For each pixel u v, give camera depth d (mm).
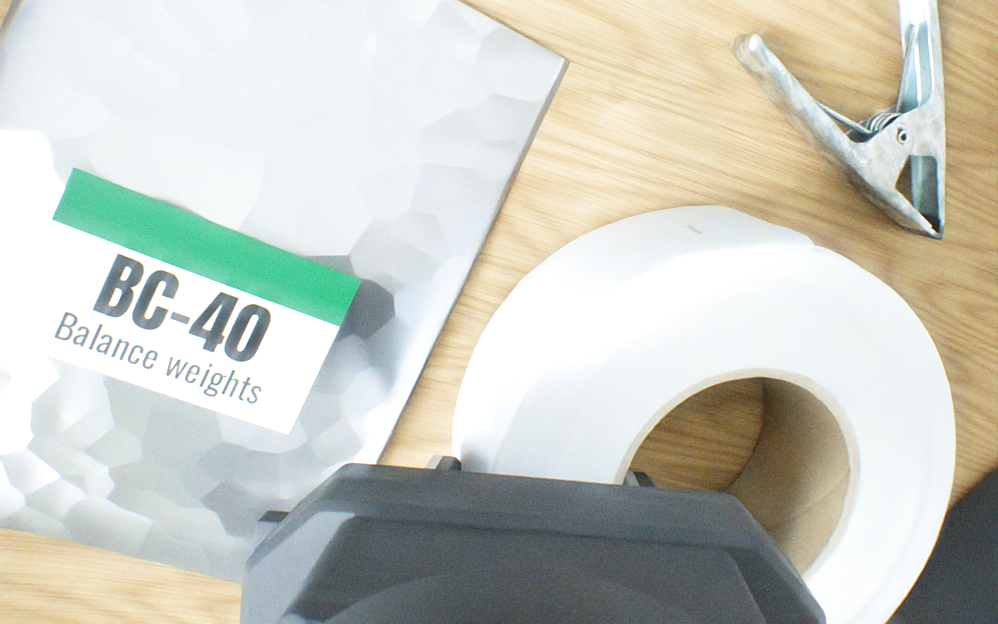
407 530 153
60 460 221
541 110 252
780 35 269
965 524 308
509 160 251
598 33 253
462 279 248
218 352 217
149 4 216
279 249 217
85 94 206
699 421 286
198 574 249
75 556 238
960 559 298
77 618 241
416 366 246
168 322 212
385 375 239
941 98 272
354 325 230
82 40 209
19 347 208
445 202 240
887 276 297
